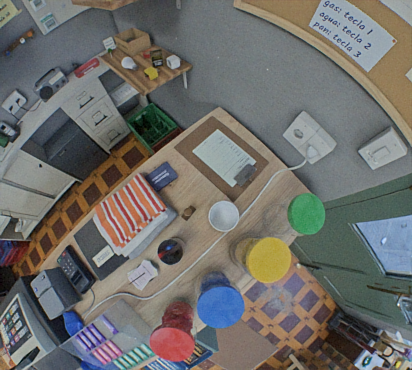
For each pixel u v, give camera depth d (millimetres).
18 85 599
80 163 1387
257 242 378
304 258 1279
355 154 386
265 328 1250
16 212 1015
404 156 244
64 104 853
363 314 889
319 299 1314
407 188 273
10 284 1064
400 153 236
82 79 841
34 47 513
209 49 533
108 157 1657
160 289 517
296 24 250
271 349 1171
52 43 591
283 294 1343
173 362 570
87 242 532
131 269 531
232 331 1242
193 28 487
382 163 297
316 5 180
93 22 679
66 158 1204
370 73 205
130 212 546
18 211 1033
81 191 1554
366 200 438
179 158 640
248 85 550
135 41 640
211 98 791
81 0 298
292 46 315
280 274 354
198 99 890
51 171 1163
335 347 972
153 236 537
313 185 647
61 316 443
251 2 270
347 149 402
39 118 763
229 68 548
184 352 298
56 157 1103
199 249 558
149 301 503
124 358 403
